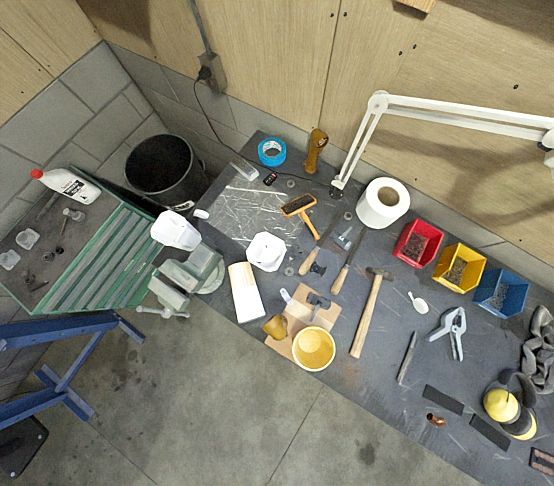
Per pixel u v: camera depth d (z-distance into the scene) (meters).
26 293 0.829
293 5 0.398
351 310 0.655
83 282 0.939
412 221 0.680
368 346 0.627
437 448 0.552
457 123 0.332
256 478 1.243
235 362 1.425
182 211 1.447
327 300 0.648
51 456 1.266
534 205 0.468
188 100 0.940
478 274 0.611
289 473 1.250
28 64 0.716
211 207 0.744
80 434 1.302
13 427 1.282
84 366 1.413
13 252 0.869
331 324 0.640
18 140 0.800
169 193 1.167
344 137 0.639
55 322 1.063
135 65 0.912
